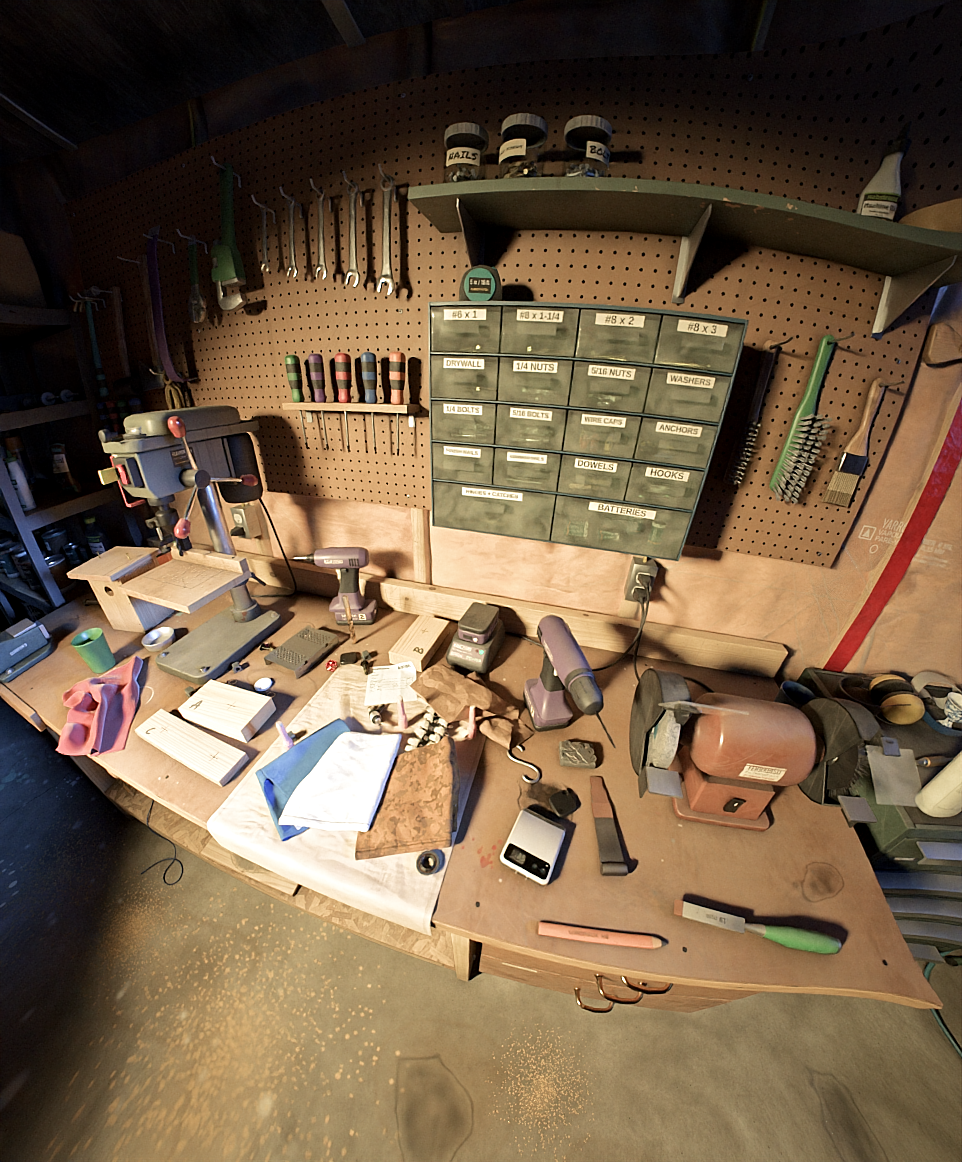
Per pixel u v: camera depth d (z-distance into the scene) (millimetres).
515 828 513
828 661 855
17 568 1059
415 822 506
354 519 1014
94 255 713
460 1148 555
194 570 755
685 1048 719
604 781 605
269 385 811
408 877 456
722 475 684
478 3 381
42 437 1180
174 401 836
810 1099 611
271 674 779
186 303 746
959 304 455
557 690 664
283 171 568
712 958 372
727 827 530
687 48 389
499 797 572
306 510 1033
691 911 414
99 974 707
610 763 637
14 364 1023
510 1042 753
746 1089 629
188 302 693
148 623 865
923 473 620
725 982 349
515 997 853
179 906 929
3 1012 640
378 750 605
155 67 454
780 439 626
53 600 937
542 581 951
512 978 803
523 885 457
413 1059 701
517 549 935
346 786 547
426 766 581
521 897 444
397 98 476
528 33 418
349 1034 733
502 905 434
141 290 747
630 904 437
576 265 573
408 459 826
